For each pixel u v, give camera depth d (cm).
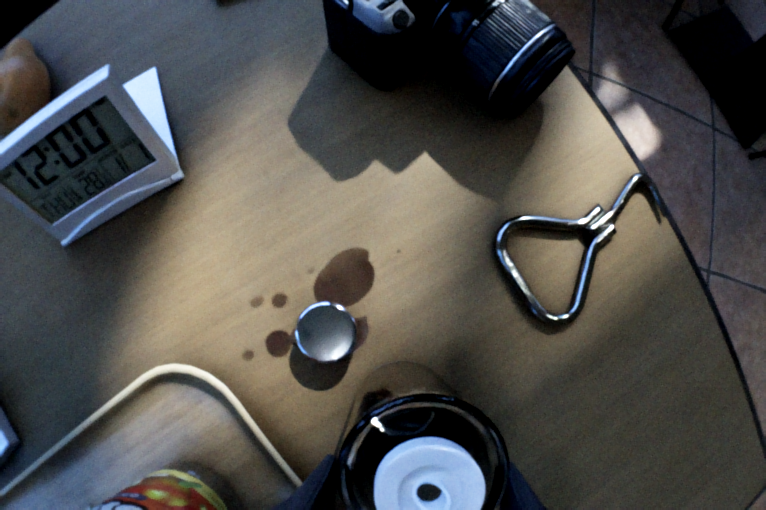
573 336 26.8
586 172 29.0
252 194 27.4
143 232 26.5
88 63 28.7
